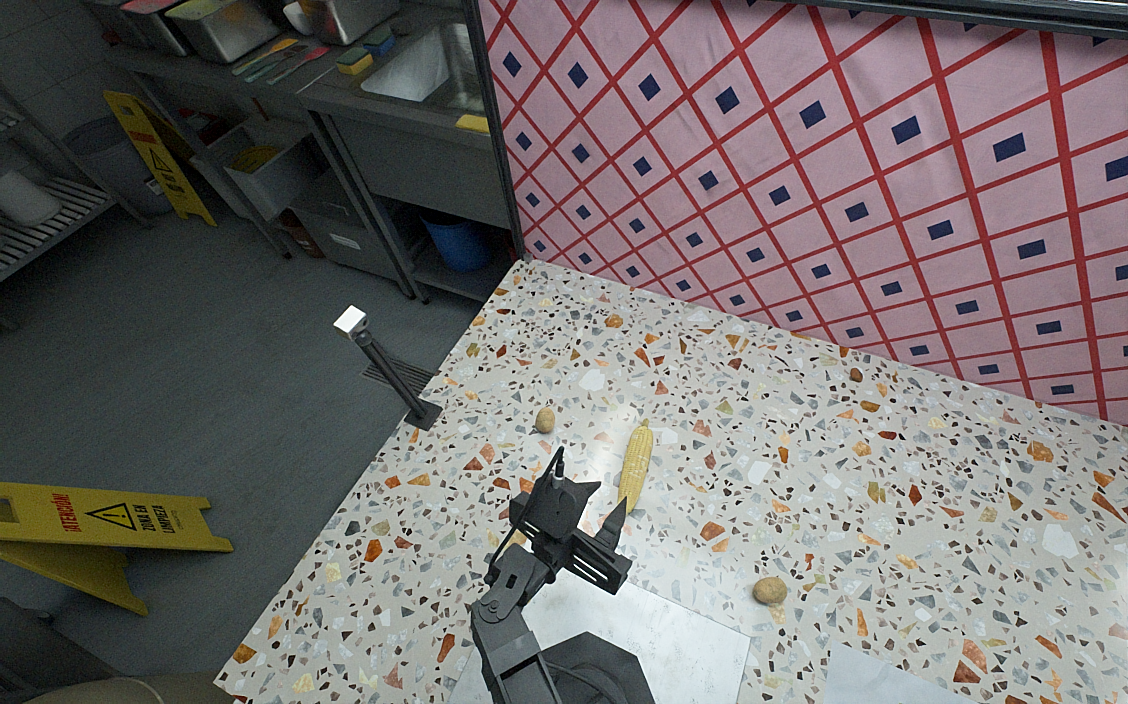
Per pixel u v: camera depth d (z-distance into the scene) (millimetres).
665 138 717
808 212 721
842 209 695
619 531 456
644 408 871
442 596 713
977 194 604
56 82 2217
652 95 670
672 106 672
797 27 538
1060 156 537
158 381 1877
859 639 657
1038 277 660
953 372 865
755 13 543
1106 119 495
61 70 2218
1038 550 708
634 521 760
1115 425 810
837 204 691
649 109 689
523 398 895
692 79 631
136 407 1814
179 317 2061
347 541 764
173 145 2257
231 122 2523
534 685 334
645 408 871
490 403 893
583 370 924
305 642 688
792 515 753
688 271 929
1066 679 621
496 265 1857
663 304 1006
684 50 606
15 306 2146
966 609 671
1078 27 438
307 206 1884
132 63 1416
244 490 1607
